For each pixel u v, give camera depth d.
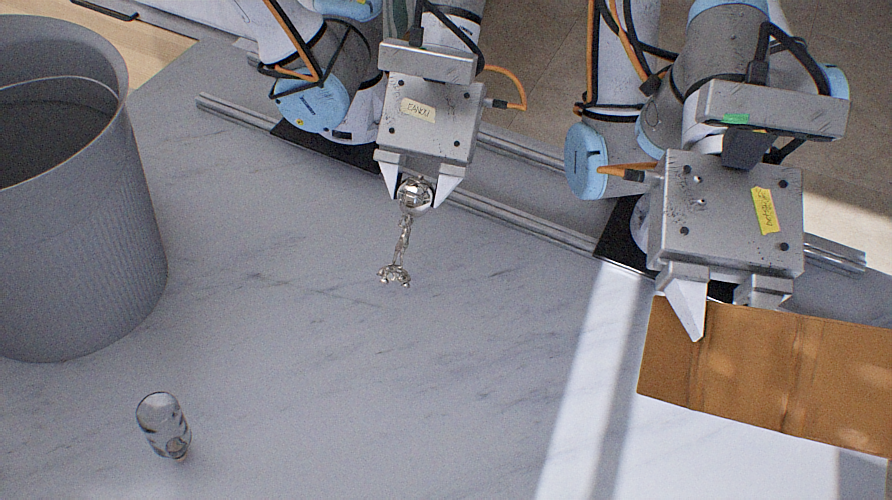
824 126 0.474
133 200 0.785
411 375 0.857
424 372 0.861
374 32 0.965
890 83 2.575
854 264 0.977
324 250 0.973
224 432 0.800
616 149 0.806
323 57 0.865
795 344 0.476
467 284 0.948
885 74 2.609
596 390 0.857
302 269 0.950
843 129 0.474
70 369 0.840
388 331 0.895
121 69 0.745
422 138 0.763
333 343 0.880
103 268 0.778
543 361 0.879
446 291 0.939
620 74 0.784
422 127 0.762
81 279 0.763
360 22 0.943
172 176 1.047
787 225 0.522
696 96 0.566
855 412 0.454
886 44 2.733
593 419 0.832
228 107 1.125
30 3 2.222
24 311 0.760
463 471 0.785
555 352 0.888
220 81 1.192
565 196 1.062
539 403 0.842
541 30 2.682
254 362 0.858
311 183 1.052
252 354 0.865
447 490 0.770
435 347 0.884
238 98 1.166
